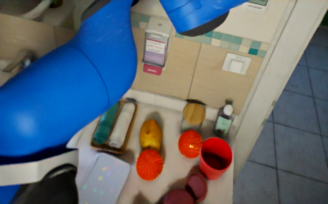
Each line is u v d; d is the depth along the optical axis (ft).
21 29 3.732
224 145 3.514
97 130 3.562
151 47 3.179
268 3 2.861
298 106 8.043
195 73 3.672
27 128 1.166
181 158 3.622
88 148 3.561
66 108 1.236
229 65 3.440
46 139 1.215
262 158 6.839
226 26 3.174
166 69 3.719
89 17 1.526
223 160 3.564
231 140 3.884
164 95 3.991
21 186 1.161
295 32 3.057
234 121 3.980
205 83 3.744
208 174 3.375
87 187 3.091
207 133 3.904
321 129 7.638
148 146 3.496
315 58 9.515
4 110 1.170
